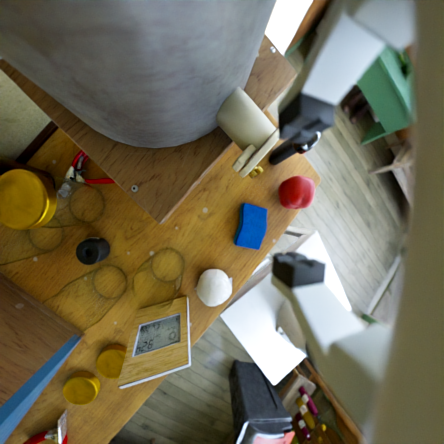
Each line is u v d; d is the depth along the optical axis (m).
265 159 0.342
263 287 0.401
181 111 0.104
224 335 1.190
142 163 0.151
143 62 0.061
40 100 0.127
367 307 1.531
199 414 1.182
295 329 0.353
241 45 0.079
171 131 0.123
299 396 1.075
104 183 0.268
